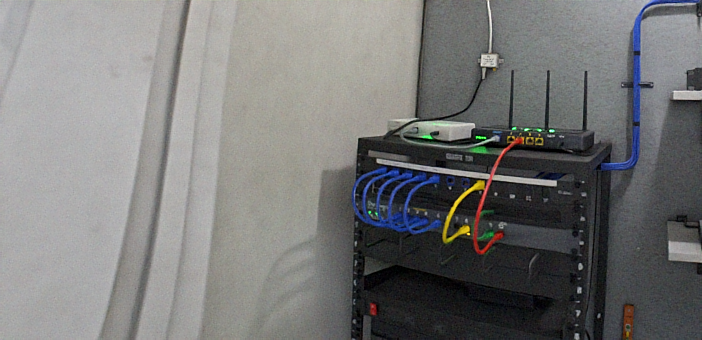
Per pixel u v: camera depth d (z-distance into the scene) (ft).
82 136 1.268
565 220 2.353
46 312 1.186
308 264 2.708
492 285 2.395
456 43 4.223
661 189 3.353
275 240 2.467
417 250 2.592
